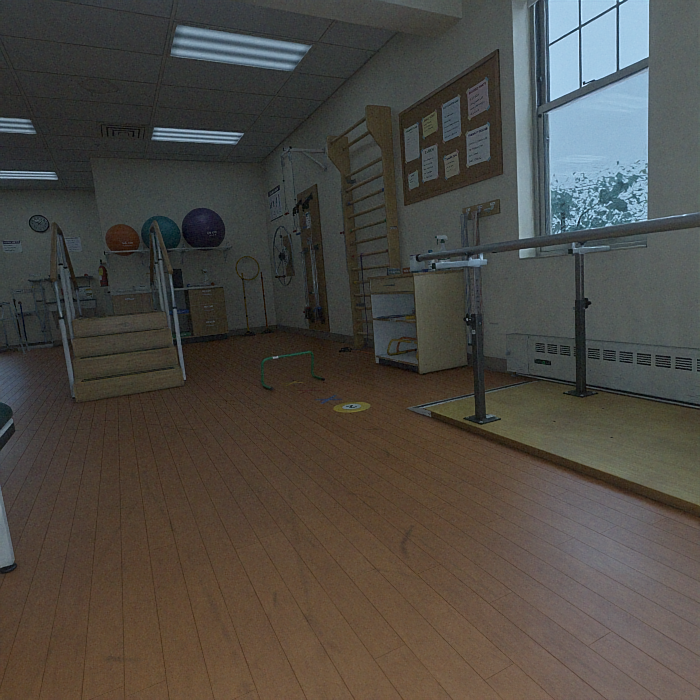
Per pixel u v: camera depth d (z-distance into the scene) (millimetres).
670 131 2262
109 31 3697
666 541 1260
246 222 7934
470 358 3787
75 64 4164
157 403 3382
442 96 3655
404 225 4373
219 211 7722
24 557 1444
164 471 2059
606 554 1225
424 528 1423
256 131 6332
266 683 912
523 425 2160
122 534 1536
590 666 891
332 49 4272
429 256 2531
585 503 1492
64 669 988
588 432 2004
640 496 1508
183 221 7110
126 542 1484
